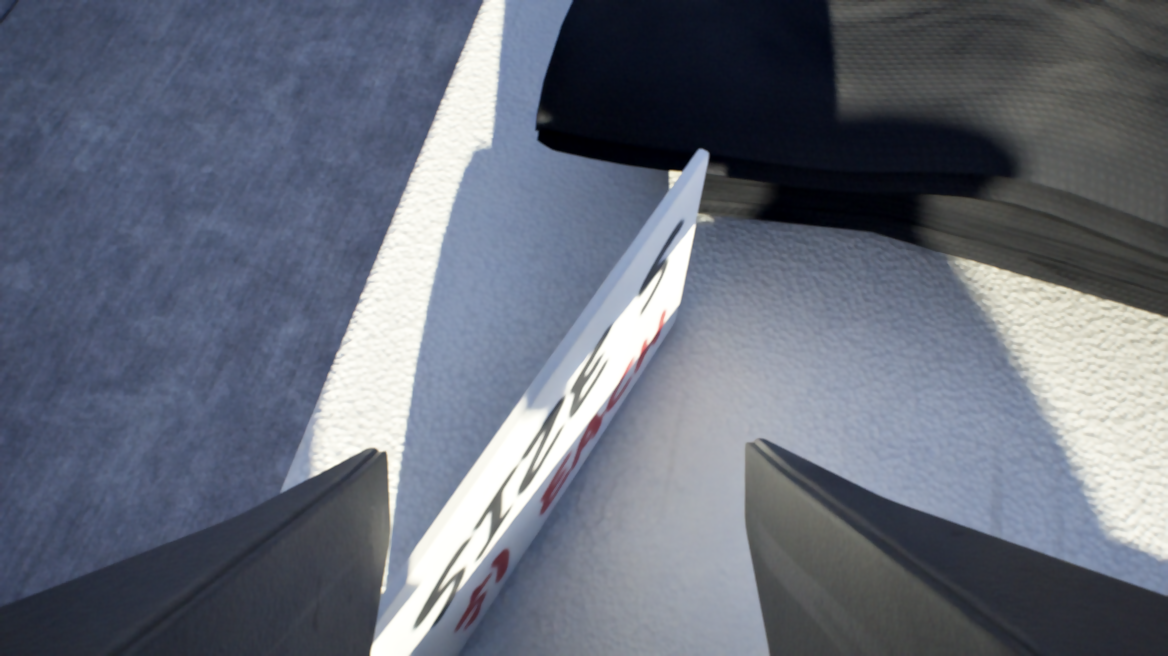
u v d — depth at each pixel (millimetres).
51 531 903
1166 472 182
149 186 1120
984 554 56
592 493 180
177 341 1011
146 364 997
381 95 1195
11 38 1251
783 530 81
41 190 1118
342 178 1126
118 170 1133
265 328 1020
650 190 217
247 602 57
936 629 51
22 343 1010
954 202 186
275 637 62
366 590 84
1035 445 184
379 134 1162
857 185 168
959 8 161
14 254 1070
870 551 60
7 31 1258
